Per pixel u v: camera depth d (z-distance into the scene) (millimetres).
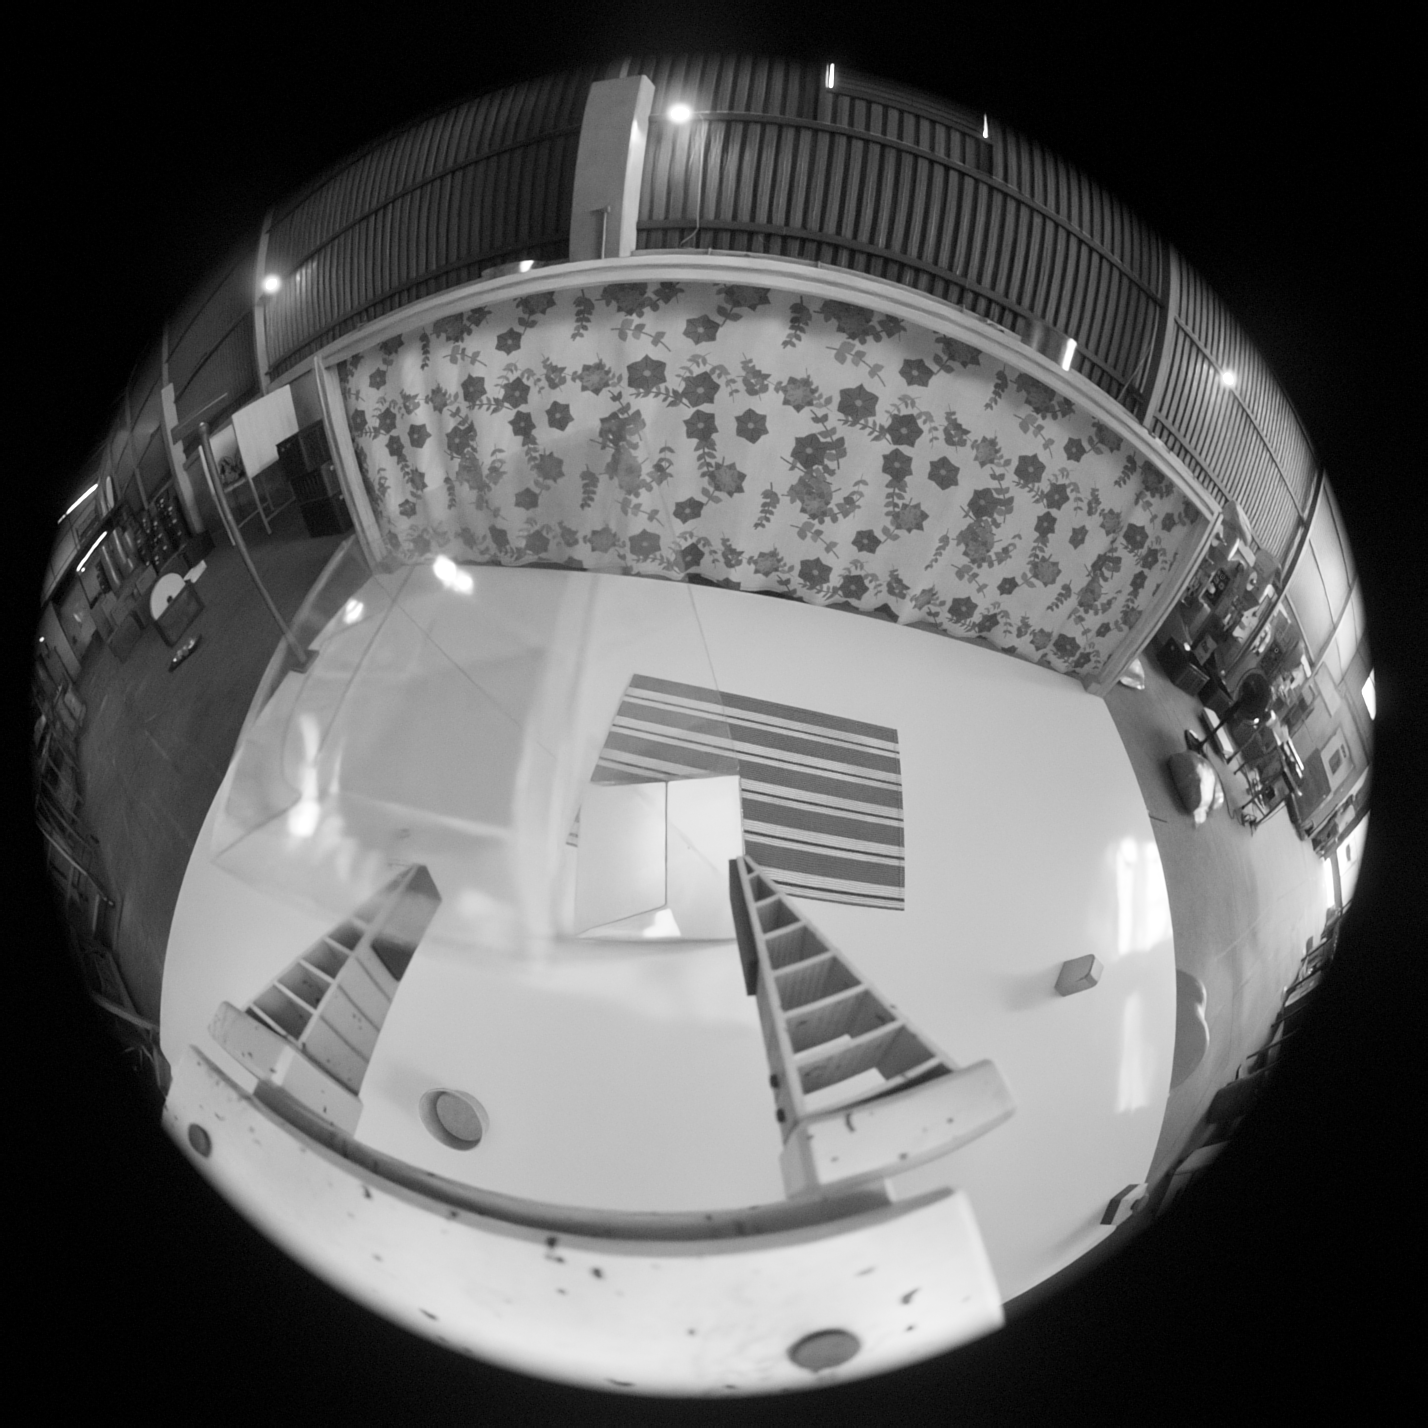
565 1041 332
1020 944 403
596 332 441
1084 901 431
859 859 476
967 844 495
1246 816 1253
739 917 82
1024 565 621
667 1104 300
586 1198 217
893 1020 53
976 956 399
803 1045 63
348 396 460
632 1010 361
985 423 438
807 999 72
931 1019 355
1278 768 1325
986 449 479
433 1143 221
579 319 418
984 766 578
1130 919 399
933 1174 223
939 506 575
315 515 2302
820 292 321
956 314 289
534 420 570
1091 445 383
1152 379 1069
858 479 576
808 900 447
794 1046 62
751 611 751
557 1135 263
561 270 313
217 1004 200
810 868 467
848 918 434
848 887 454
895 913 438
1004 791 551
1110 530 476
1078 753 612
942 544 632
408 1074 268
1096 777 579
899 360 410
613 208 1231
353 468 581
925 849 490
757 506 652
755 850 478
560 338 441
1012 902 440
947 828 509
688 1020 359
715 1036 350
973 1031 339
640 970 388
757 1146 272
